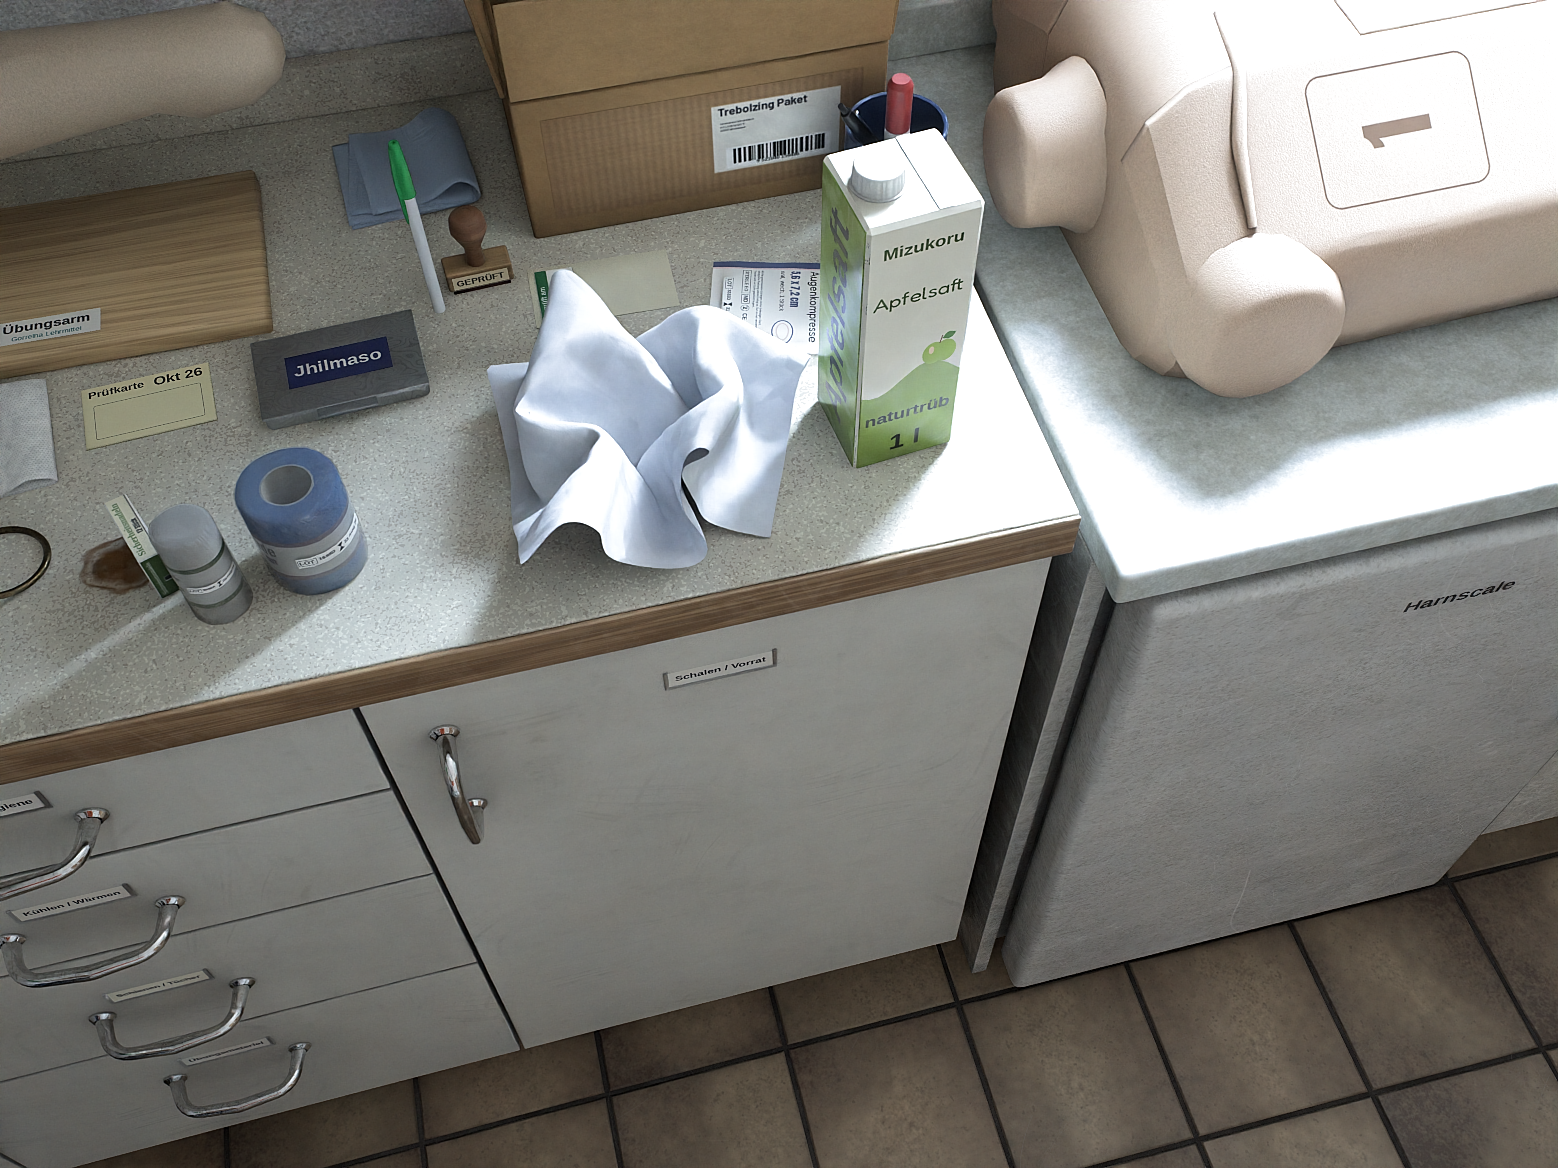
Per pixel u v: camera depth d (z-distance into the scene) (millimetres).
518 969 1375
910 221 808
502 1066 1648
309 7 1128
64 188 1135
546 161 1047
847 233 835
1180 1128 1605
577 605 915
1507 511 1026
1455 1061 1645
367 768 1019
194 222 1087
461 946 1301
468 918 1257
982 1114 1614
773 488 965
